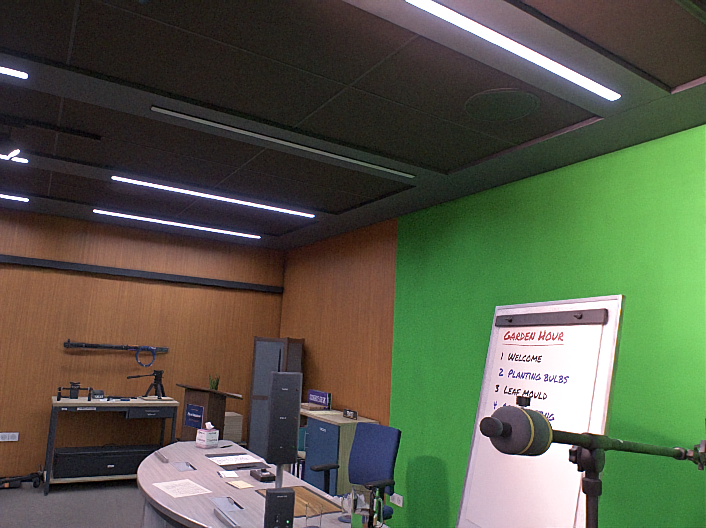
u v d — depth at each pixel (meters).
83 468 5.152
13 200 5.083
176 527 2.433
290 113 2.906
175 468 3.164
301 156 3.486
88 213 5.478
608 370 1.687
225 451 3.743
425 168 3.598
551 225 3.429
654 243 2.828
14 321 5.349
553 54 2.140
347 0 1.879
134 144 3.490
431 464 4.104
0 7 2.048
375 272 5.135
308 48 2.251
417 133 3.080
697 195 2.664
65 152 3.715
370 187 4.168
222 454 3.635
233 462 3.402
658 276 2.786
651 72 2.272
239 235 6.207
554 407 1.857
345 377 5.356
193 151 3.574
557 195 3.418
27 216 5.514
